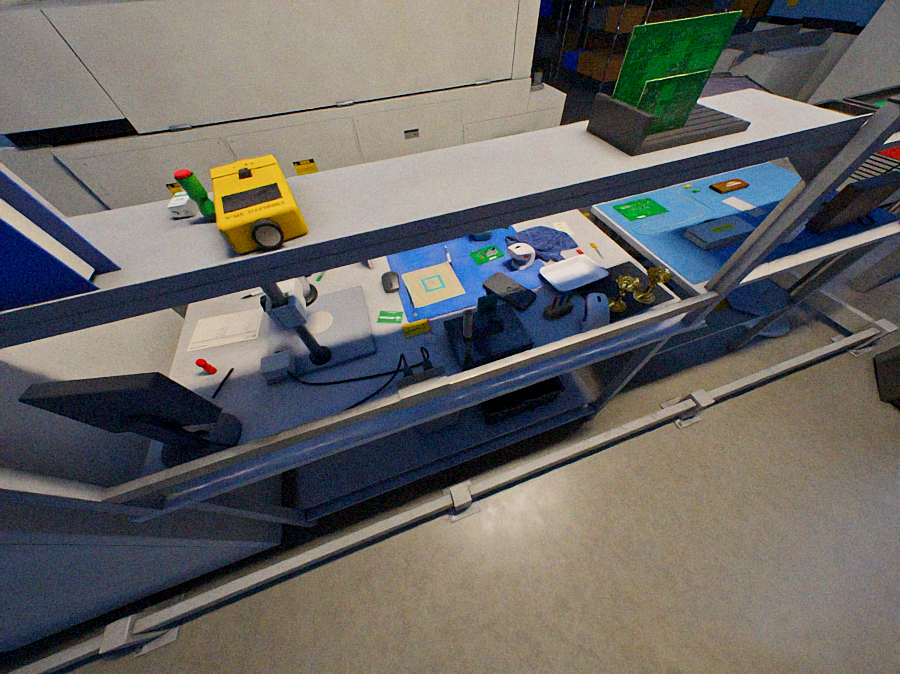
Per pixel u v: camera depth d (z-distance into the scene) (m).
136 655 1.165
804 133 0.476
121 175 1.630
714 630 1.147
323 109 1.715
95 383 0.533
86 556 0.719
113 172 1.611
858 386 1.714
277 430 0.766
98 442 0.711
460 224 0.390
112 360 0.804
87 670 1.153
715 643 1.126
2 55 1.253
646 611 1.184
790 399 1.683
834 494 1.400
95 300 0.312
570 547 1.316
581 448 1.395
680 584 1.229
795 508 1.372
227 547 1.066
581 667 1.102
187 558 1.004
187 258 0.367
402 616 1.203
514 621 1.181
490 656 1.127
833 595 1.194
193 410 0.610
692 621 1.163
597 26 4.214
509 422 1.443
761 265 1.064
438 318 0.973
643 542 1.317
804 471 1.462
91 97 1.410
